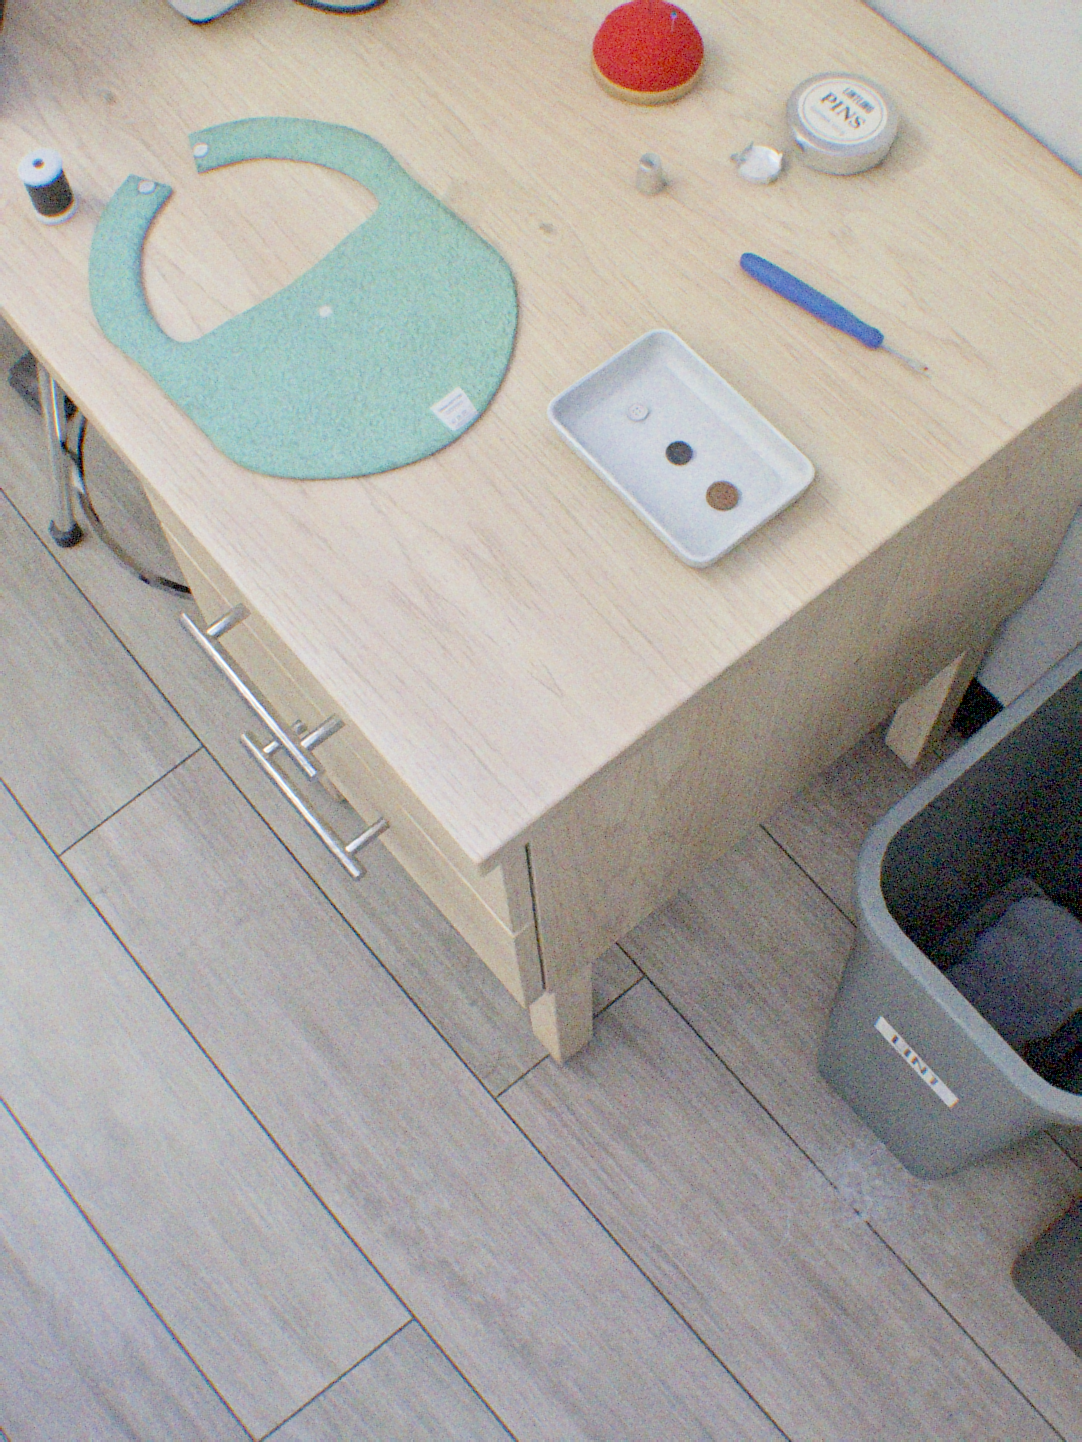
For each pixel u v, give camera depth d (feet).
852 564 3.062
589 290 3.294
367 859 5.453
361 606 3.047
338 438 3.162
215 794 5.545
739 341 3.243
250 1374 4.858
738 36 3.544
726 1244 4.981
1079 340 3.236
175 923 5.383
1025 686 5.059
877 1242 4.972
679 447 3.135
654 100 3.454
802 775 4.256
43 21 3.615
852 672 3.807
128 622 5.784
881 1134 4.989
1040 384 3.199
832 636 3.459
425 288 3.287
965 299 3.274
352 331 3.252
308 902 5.403
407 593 3.055
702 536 3.072
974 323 3.253
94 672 5.716
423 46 3.548
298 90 3.509
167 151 3.455
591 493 3.124
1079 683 3.756
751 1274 4.946
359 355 3.231
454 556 3.080
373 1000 5.281
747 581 3.051
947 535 3.489
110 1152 5.111
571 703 2.969
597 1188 5.052
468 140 3.444
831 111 3.361
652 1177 5.061
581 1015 4.820
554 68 3.516
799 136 3.344
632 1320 4.903
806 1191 5.035
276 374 3.219
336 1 3.607
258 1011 5.273
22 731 5.641
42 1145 5.121
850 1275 4.937
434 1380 4.846
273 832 5.496
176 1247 5.001
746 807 4.092
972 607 4.164
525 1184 5.061
